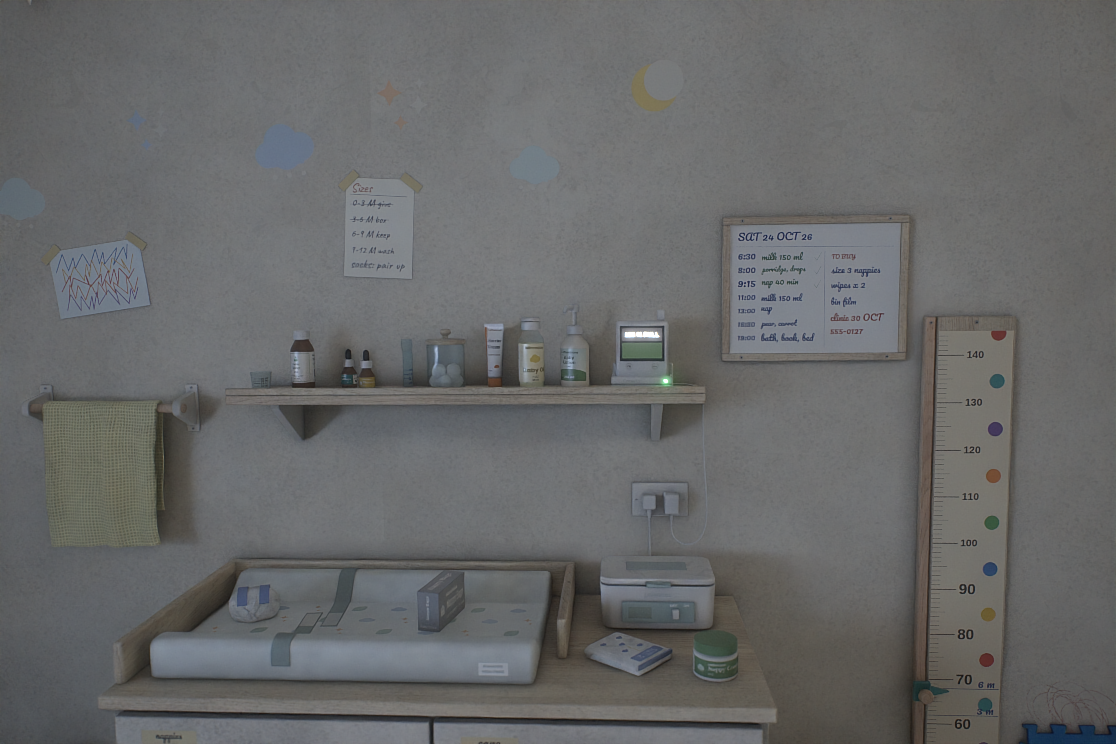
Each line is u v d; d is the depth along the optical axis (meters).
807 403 1.832
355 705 1.405
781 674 1.893
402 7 1.805
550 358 1.857
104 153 1.874
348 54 1.822
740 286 1.808
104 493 1.854
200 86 1.847
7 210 1.899
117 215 1.886
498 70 1.806
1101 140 1.745
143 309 1.902
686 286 1.825
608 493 1.878
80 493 1.871
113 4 1.842
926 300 1.797
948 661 1.850
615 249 1.826
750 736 1.382
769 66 1.771
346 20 1.815
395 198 1.843
